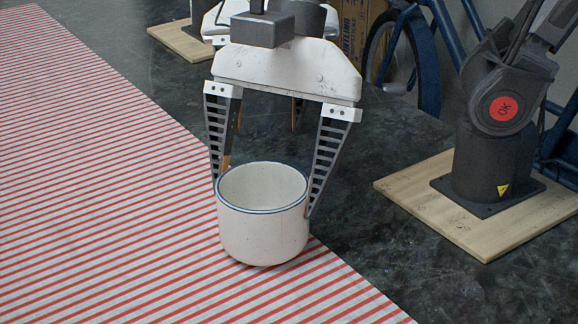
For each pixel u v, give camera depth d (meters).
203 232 0.723
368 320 0.612
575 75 1.975
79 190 0.793
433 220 0.720
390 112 0.939
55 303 0.637
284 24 0.586
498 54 0.652
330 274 0.664
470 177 0.724
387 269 0.670
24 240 0.717
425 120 0.918
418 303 0.630
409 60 2.523
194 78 1.041
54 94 1.002
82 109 0.961
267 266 0.675
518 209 0.733
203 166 0.831
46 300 0.641
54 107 0.968
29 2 1.346
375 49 2.357
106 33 1.201
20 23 1.248
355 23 2.633
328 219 0.739
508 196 0.744
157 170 0.825
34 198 0.781
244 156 0.850
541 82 0.645
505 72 0.644
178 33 1.172
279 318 0.616
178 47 1.121
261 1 0.587
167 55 1.116
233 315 0.620
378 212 0.748
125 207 0.763
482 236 0.696
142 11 1.291
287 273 0.666
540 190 0.755
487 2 2.150
